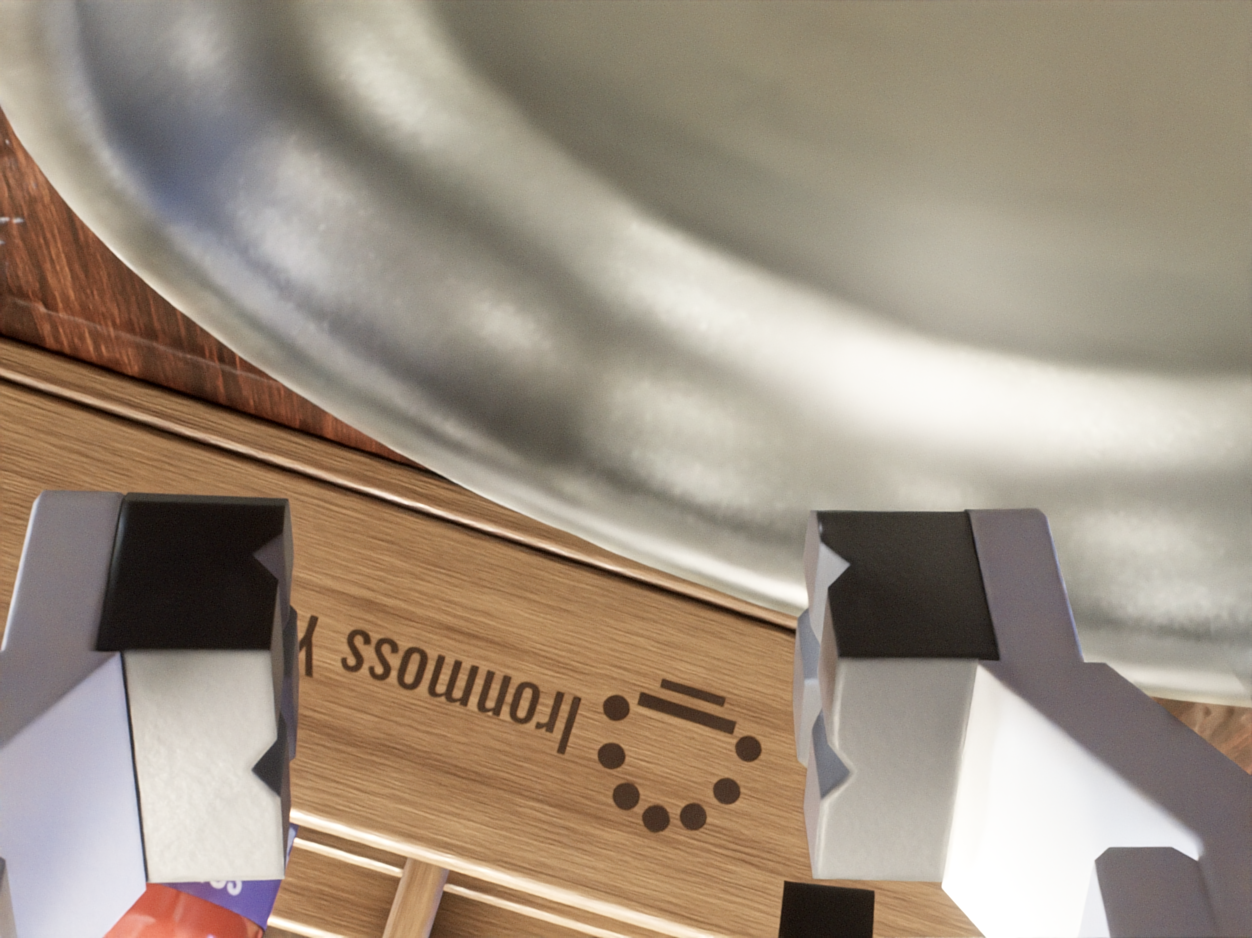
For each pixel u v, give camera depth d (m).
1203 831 0.144
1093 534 0.380
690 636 0.508
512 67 0.329
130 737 0.153
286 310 0.344
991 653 0.156
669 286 0.368
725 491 0.383
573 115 0.338
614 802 0.499
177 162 0.318
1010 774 0.156
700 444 0.381
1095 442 0.374
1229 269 0.329
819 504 0.385
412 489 0.502
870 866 0.166
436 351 0.362
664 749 0.503
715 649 0.509
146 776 0.155
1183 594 0.376
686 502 0.382
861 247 0.352
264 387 0.483
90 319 0.472
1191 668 0.376
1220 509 0.371
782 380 0.378
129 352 0.484
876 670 0.155
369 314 0.353
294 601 0.494
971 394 0.376
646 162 0.345
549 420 0.373
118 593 0.152
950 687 0.157
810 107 0.318
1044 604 0.160
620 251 0.363
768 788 0.506
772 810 0.505
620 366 0.374
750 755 0.506
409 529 0.501
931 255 0.348
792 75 0.311
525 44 0.323
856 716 0.157
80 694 0.146
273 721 0.153
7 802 0.143
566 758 0.499
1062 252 0.336
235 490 0.496
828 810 0.162
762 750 0.507
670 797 0.501
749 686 0.509
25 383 0.492
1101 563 0.380
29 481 0.488
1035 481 0.380
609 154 0.345
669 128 0.334
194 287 0.333
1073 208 0.324
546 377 0.371
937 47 0.296
